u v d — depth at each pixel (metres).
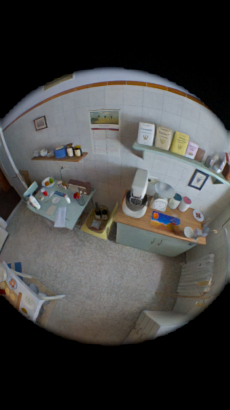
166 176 0.961
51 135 0.980
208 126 0.397
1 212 2.189
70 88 0.478
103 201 1.658
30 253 1.597
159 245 1.265
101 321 0.951
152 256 1.605
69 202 1.330
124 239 1.470
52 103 0.622
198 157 0.585
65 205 1.315
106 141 0.897
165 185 0.991
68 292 1.250
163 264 1.501
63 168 1.351
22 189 1.801
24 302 0.480
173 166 0.848
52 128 0.897
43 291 1.030
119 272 1.479
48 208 1.293
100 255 1.654
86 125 0.811
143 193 0.822
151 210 1.099
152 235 1.128
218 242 0.810
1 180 2.386
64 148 0.964
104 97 0.549
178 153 0.637
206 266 0.750
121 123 0.719
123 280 1.398
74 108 0.675
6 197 2.572
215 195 0.813
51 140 1.041
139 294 1.237
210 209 0.974
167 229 0.958
